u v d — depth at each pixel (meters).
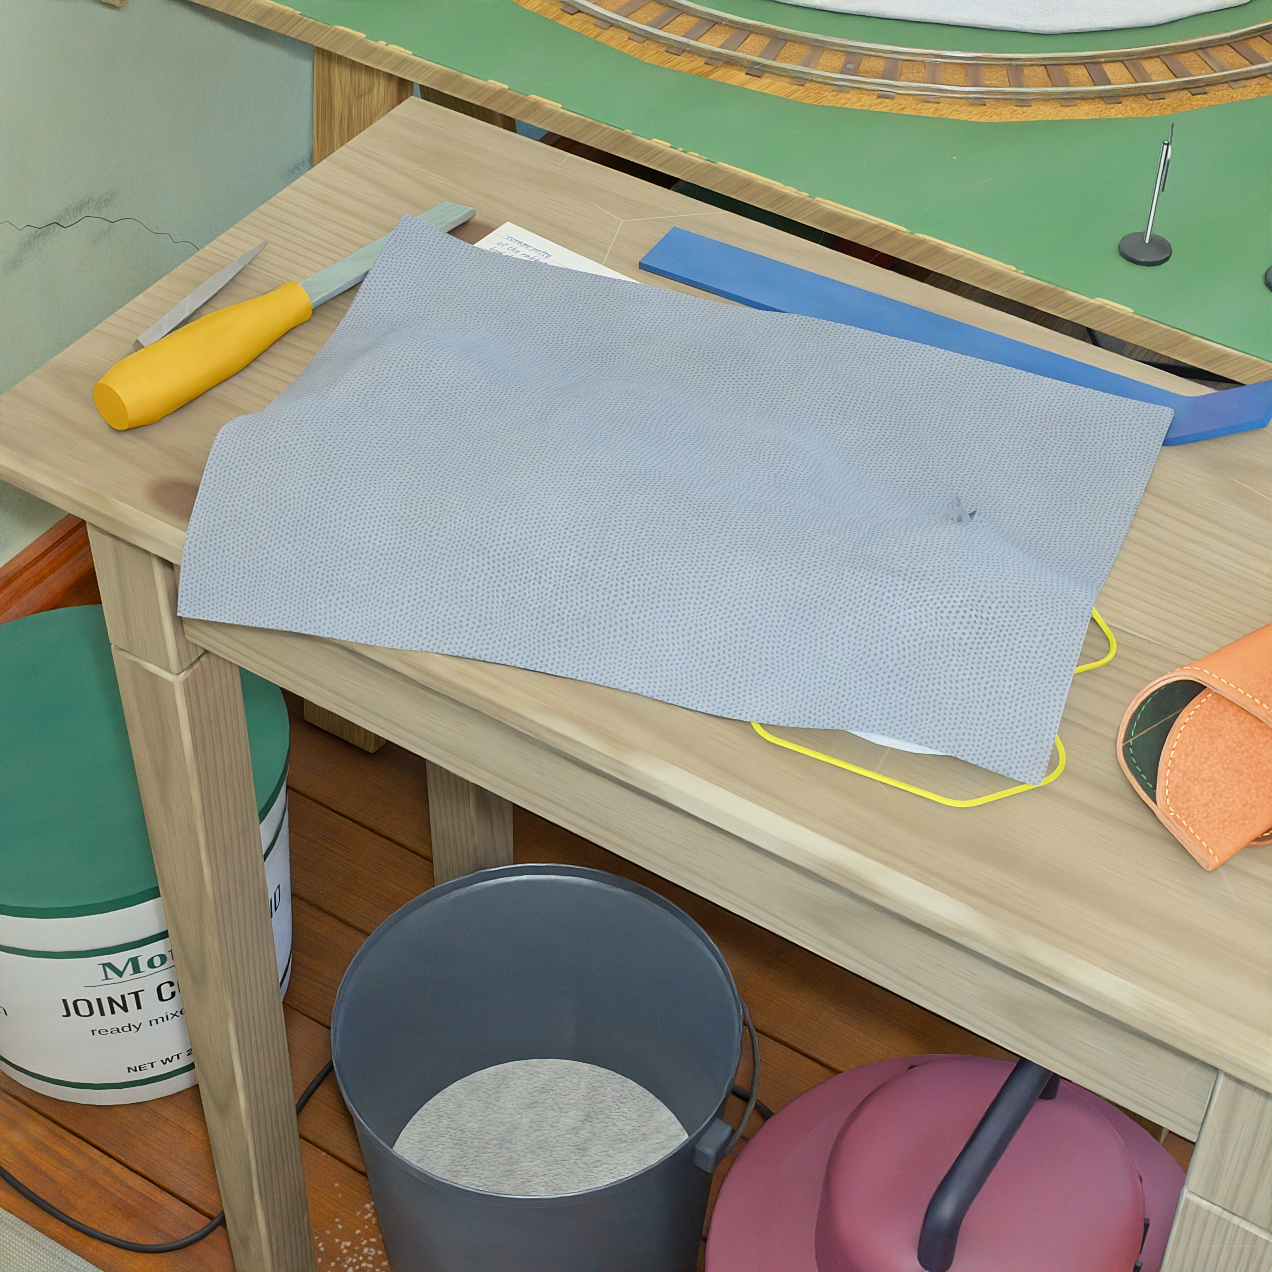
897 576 0.877
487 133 1.188
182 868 1.203
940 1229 1.139
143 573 1.053
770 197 1.201
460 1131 1.527
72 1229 1.550
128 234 1.681
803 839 0.855
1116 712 0.899
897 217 1.174
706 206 1.143
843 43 1.273
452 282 1.090
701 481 0.941
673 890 1.765
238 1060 1.308
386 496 0.942
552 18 1.309
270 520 0.951
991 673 0.865
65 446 1.005
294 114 1.795
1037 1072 1.192
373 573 0.931
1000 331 1.073
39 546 1.720
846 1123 1.241
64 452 1.002
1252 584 0.952
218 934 1.229
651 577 0.898
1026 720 0.866
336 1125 1.611
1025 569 0.886
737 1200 1.295
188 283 1.091
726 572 0.898
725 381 1.032
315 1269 1.525
